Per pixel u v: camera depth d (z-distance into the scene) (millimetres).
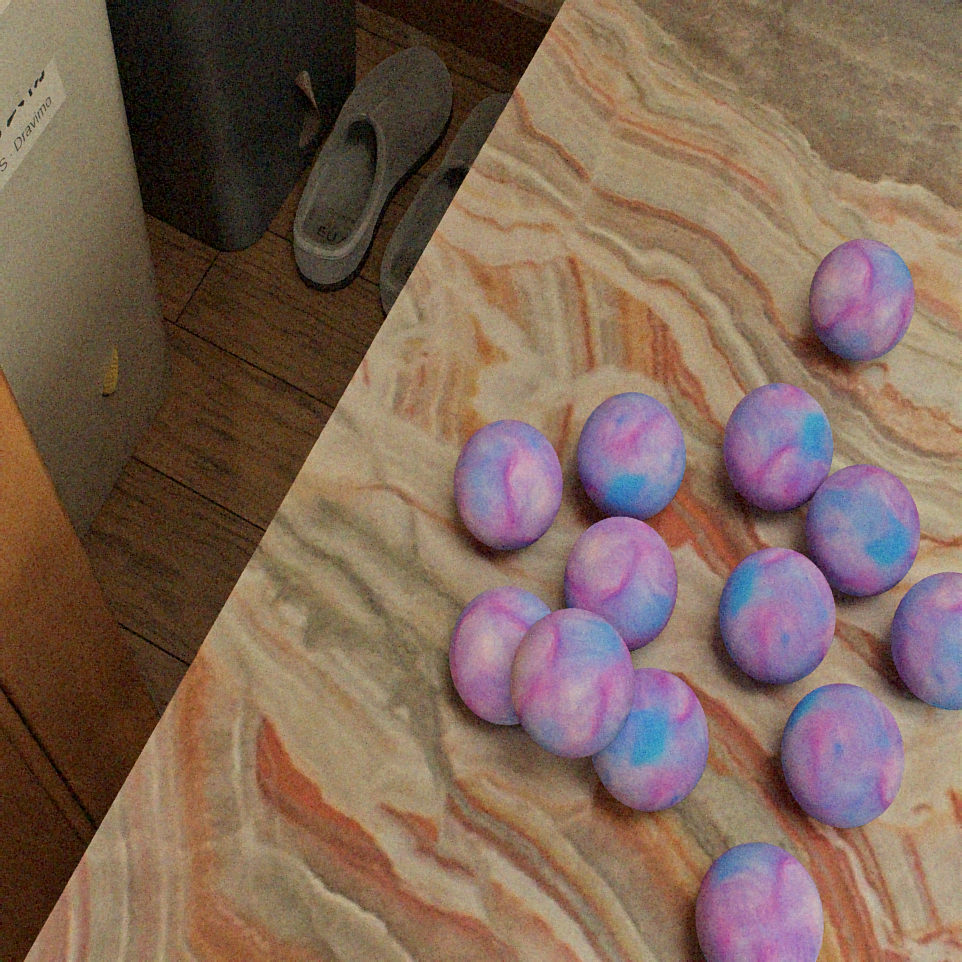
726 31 548
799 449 428
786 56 543
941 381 479
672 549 450
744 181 516
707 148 522
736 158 520
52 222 997
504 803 413
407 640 435
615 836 409
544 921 398
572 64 539
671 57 541
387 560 446
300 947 394
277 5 1220
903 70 541
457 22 1480
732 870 374
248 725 422
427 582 443
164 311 1354
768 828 411
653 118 528
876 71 540
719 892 372
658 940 396
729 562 448
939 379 479
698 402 474
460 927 397
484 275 495
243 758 417
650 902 401
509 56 1478
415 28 1518
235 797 412
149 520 1256
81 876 401
